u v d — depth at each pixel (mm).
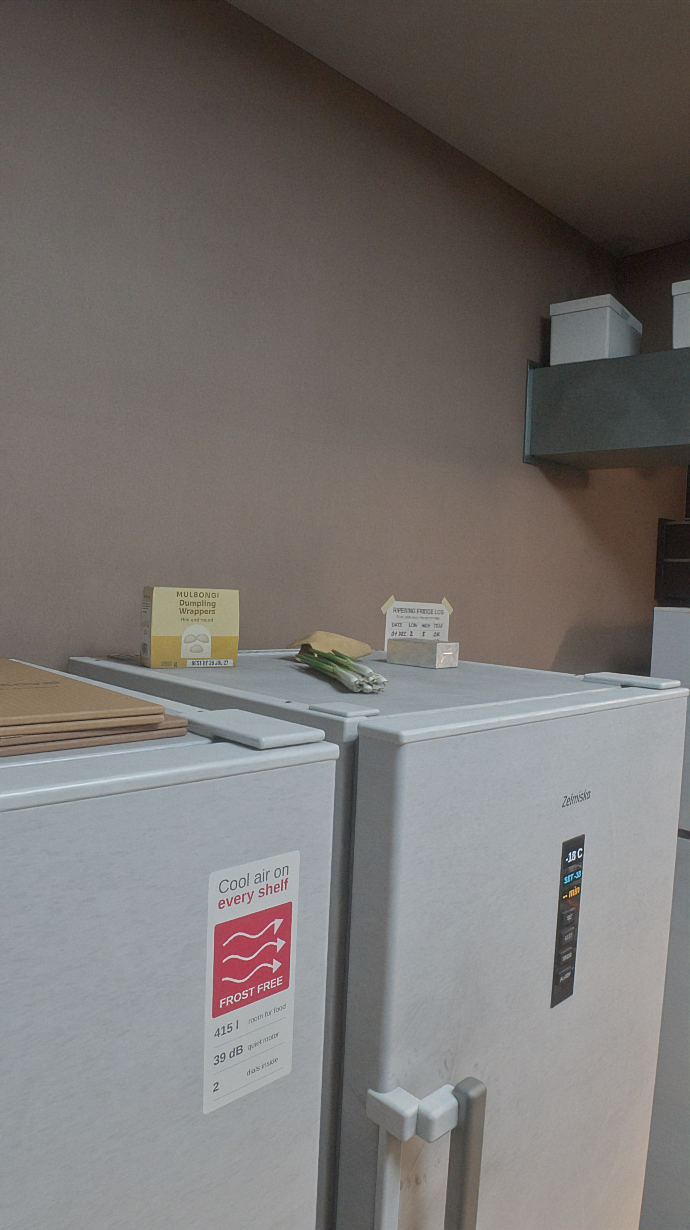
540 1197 881
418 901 687
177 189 1246
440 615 1769
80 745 541
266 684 935
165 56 1213
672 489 2580
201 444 1310
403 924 675
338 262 1497
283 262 1405
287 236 1408
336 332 1504
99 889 462
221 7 1278
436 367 1714
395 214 1598
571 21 1291
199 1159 523
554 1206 907
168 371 1258
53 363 1126
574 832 871
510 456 1924
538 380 1954
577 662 2205
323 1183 727
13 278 1077
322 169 1455
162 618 1046
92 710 550
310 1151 598
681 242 2111
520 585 1985
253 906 544
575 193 1891
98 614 1199
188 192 1261
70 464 1154
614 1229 1037
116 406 1199
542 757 814
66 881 448
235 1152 545
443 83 1489
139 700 606
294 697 837
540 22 1300
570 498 2130
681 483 2628
